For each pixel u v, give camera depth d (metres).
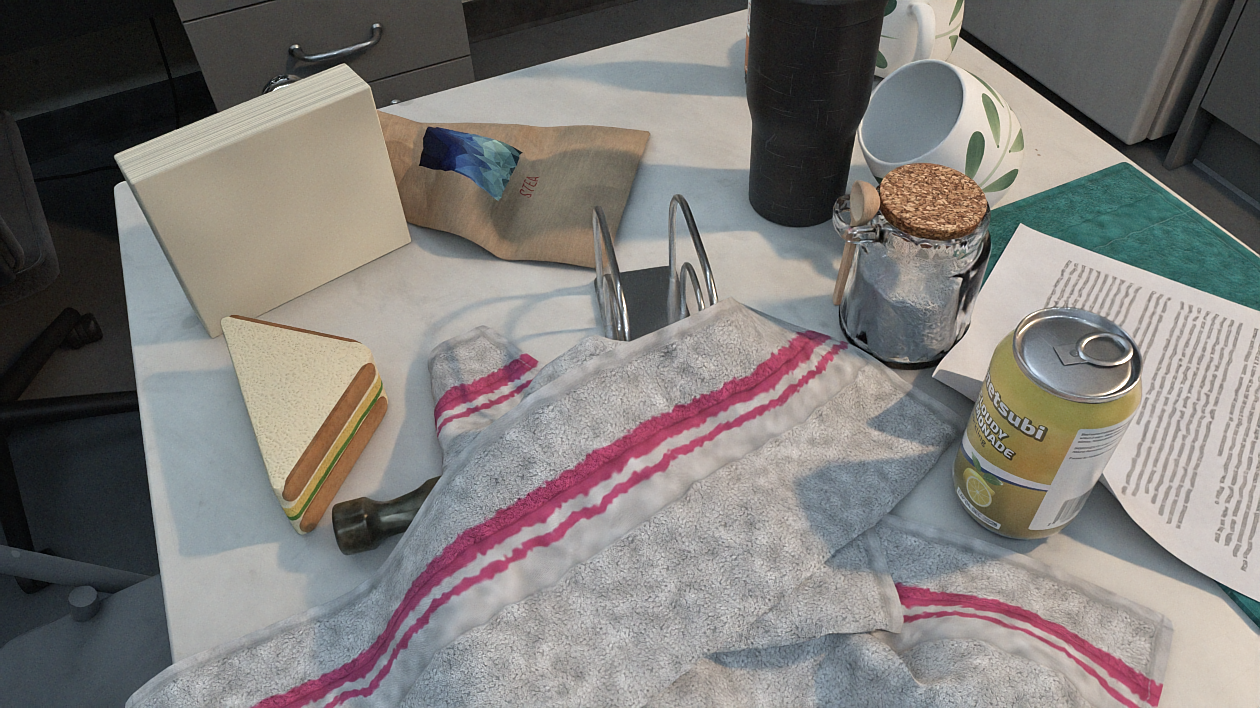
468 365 0.557
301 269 0.610
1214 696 0.418
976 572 0.461
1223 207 1.770
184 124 2.110
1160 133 1.853
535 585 0.416
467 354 0.566
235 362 0.524
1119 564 0.466
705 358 0.467
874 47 0.557
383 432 0.543
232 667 0.445
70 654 0.762
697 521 0.441
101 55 1.958
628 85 0.778
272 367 0.519
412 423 0.546
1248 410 0.520
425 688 0.400
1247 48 1.607
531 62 2.218
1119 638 0.434
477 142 0.696
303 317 0.610
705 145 0.717
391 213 0.629
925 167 0.520
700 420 0.469
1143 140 1.915
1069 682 0.396
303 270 0.612
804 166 0.608
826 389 0.511
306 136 0.557
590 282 0.620
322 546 0.493
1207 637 0.438
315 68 1.448
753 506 0.452
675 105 0.755
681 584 0.429
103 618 0.784
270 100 0.558
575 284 0.619
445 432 0.503
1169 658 0.432
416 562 0.435
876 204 0.496
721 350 0.471
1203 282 0.591
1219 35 1.716
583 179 0.671
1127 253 0.612
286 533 0.499
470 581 0.410
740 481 0.461
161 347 0.597
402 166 0.659
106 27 1.756
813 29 0.532
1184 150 1.822
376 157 0.596
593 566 0.425
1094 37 1.823
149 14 1.773
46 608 1.299
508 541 0.419
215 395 0.567
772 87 0.571
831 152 0.603
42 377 1.600
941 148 0.565
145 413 0.560
